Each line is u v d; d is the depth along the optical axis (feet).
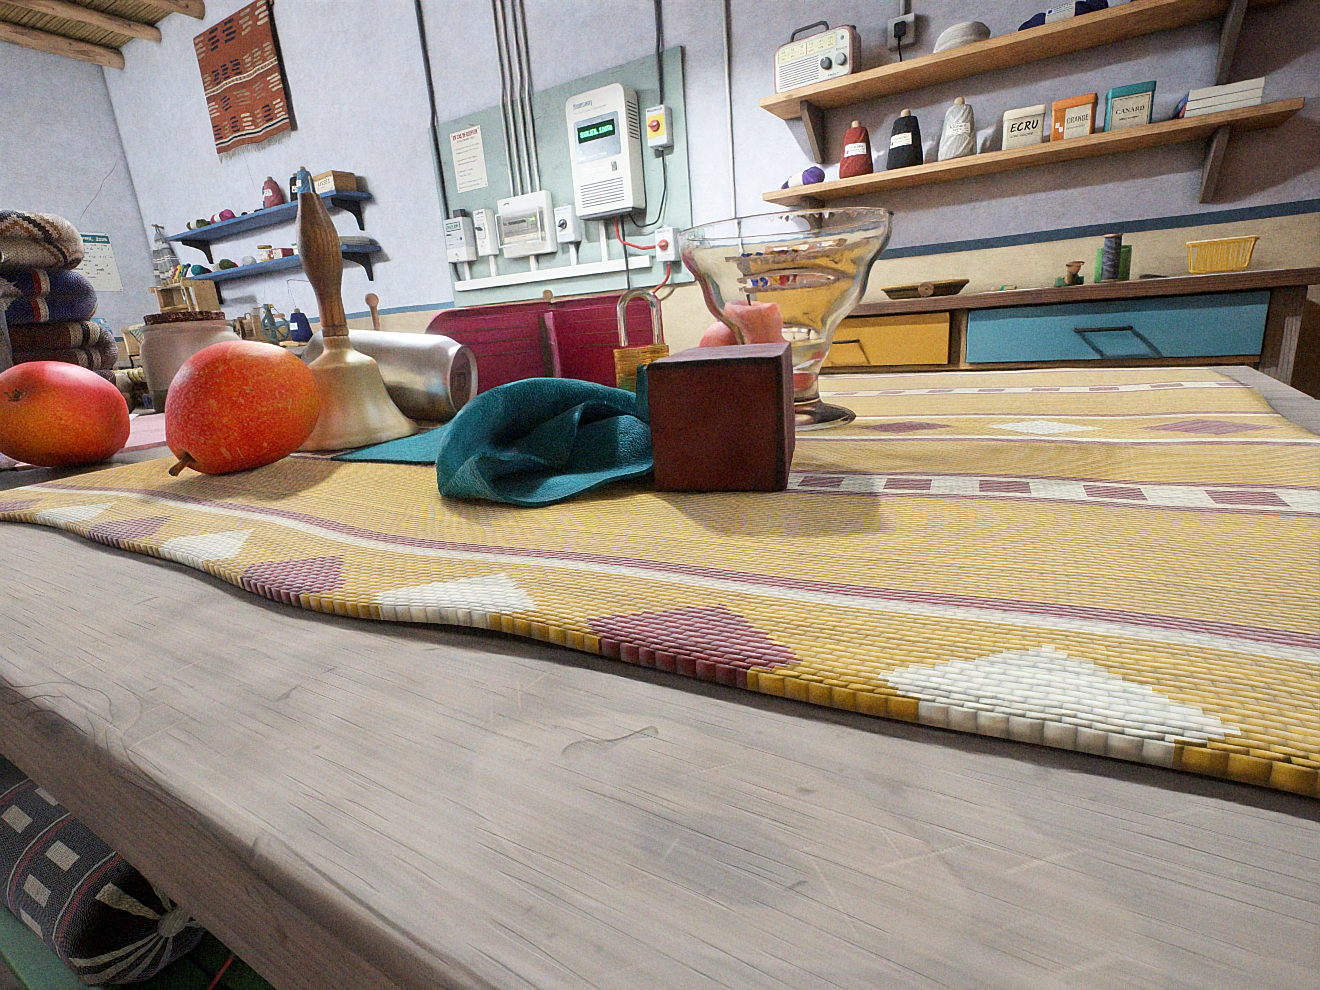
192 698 0.453
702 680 0.424
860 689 0.374
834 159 7.810
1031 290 5.427
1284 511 0.592
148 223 16.478
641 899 0.268
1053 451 0.894
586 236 9.814
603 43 8.939
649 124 8.528
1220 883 0.255
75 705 0.456
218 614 0.593
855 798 0.313
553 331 1.583
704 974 0.236
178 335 2.662
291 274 13.952
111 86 15.695
